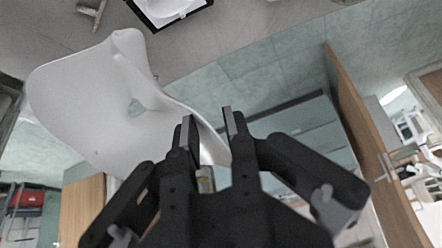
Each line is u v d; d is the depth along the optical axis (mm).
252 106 2049
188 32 319
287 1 295
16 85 1090
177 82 1536
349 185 75
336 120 1769
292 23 337
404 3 1152
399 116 3438
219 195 87
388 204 1142
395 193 938
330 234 68
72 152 2143
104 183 2095
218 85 1665
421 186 3240
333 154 1656
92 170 2237
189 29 314
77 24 250
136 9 240
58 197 3174
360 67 1778
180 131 140
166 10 260
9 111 1256
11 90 1023
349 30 1338
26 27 229
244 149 106
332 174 82
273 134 111
